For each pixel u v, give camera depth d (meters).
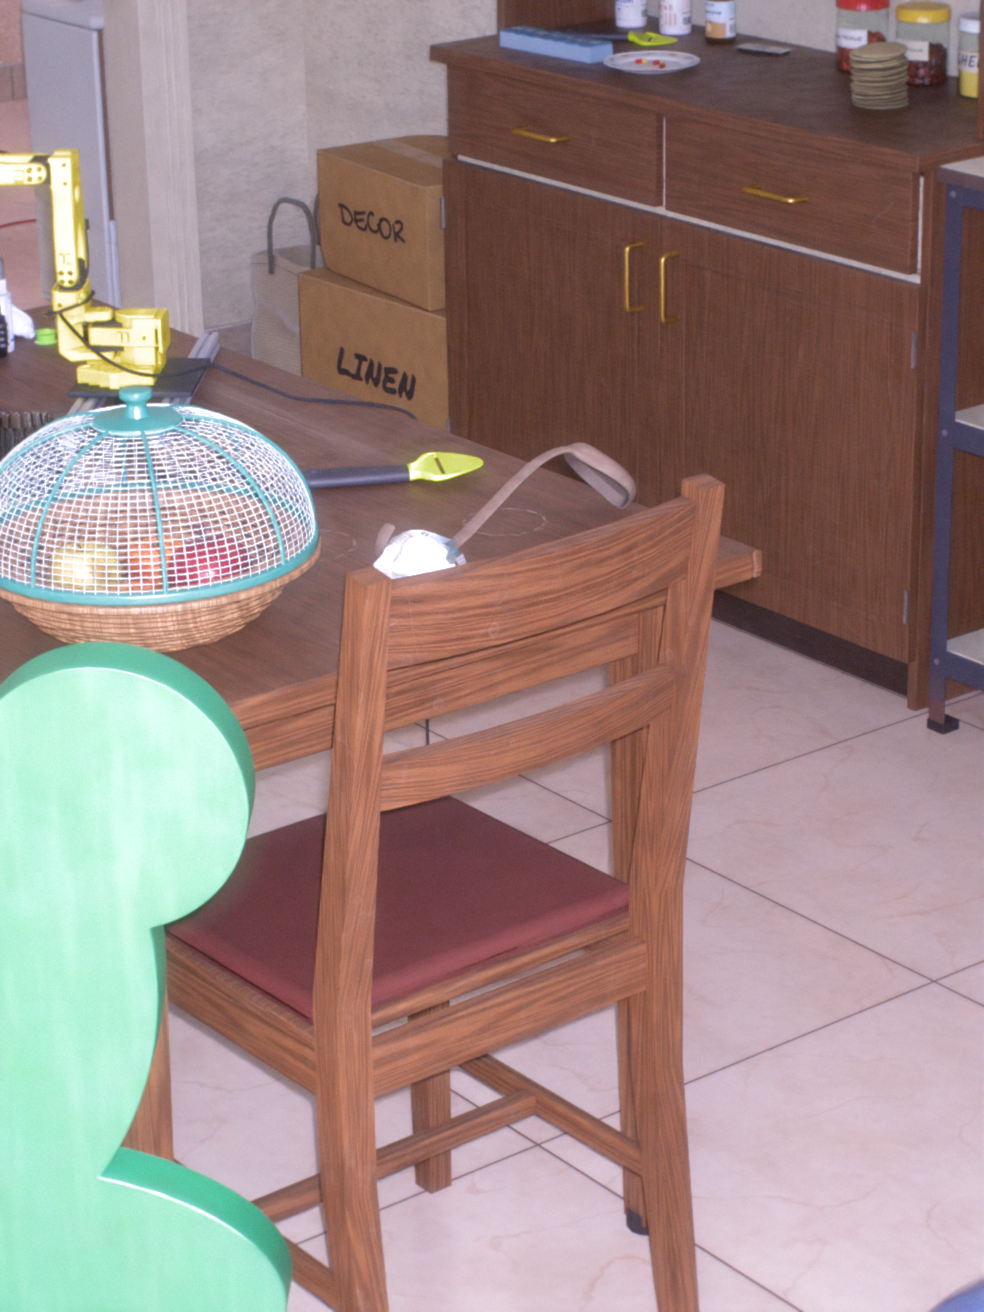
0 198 7.782
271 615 2.897
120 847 2.263
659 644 3.066
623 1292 3.211
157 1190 2.369
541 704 4.674
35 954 2.296
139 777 2.242
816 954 3.904
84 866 2.269
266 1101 3.589
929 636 4.594
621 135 4.811
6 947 2.295
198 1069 3.661
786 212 4.556
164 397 3.548
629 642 3.050
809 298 4.561
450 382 5.324
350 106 6.126
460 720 4.623
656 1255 3.091
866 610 4.623
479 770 2.713
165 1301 2.400
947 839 4.209
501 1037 2.889
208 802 2.248
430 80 5.898
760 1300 3.193
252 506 2.961
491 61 5.000
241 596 2.753
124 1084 2.333
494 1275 3.245
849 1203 3.362
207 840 2.258
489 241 5.142
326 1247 3.301
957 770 4.420
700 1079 3.617
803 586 4.723
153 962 2.295
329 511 3.168
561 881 3.013
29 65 6.608
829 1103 3.561
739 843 4.209
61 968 2.300
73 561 2.725
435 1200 3.383
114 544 2.991
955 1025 3.726
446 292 5.272
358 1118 2.787
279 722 2.813
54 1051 2.325
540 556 2.646
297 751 2.835
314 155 6.265
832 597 4.676
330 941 2.718
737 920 3.995
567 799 4.353
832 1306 3.181
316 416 3.470
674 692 2.854
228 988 2.877
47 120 6.603
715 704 4.662
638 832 2.944
